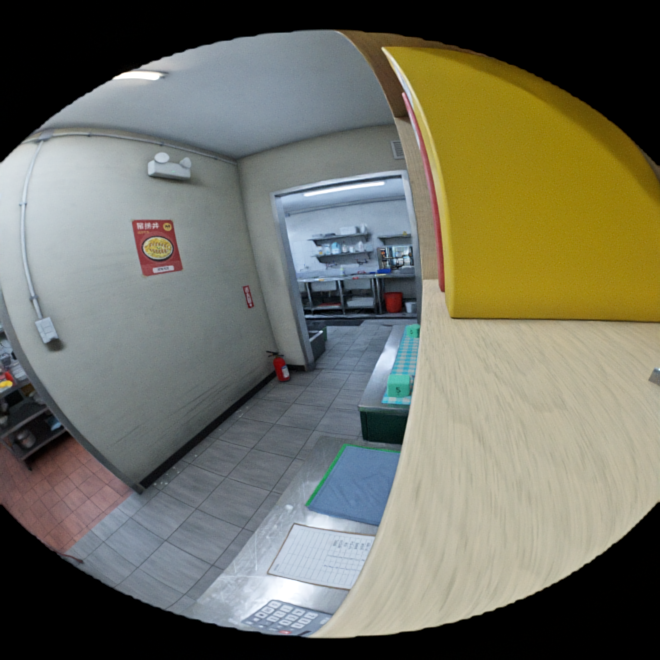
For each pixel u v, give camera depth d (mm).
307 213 4604
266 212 1917
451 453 54
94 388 953
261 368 2303
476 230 131
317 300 5460
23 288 618
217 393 1777
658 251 79
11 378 1134
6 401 1310
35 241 618
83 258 874
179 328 1478
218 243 1737
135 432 1129
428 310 192
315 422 1732
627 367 68
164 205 1244
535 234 118
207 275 1674
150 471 1149
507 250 130
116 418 1040
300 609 156
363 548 319
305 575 257
